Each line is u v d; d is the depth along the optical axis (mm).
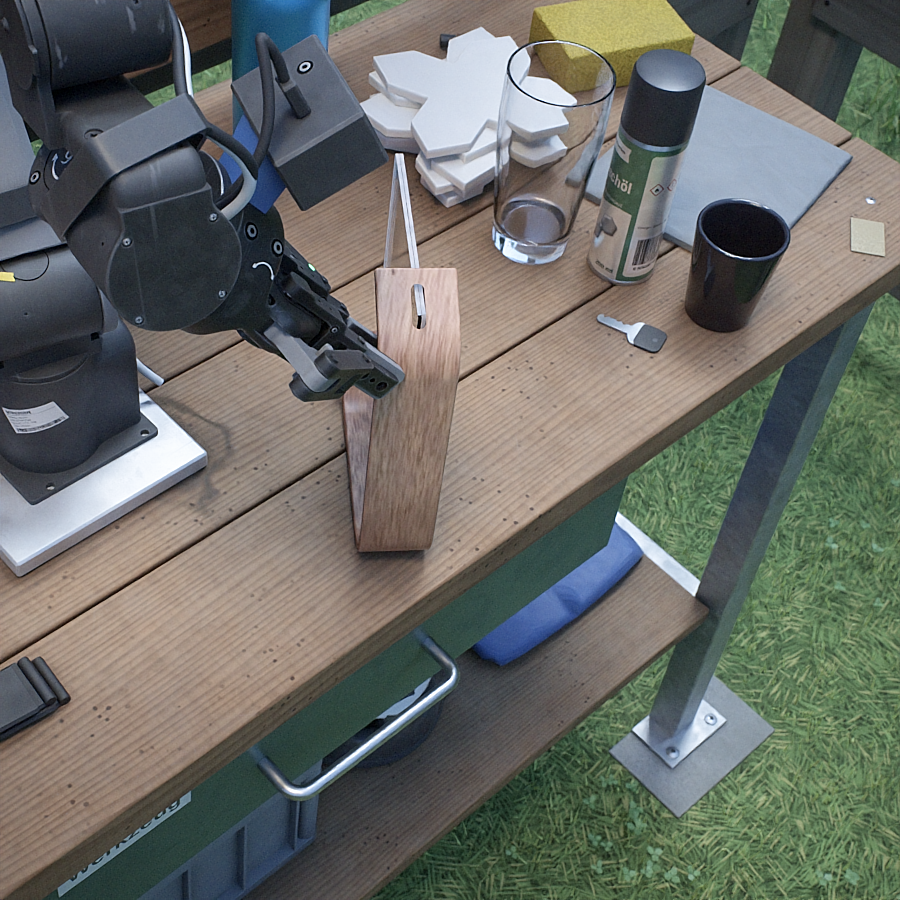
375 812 1430
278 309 709
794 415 1394
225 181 680
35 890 811
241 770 943
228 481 982
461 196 1180
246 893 1354
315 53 687
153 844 918
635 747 1800
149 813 851
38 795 827
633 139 1054
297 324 716
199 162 595
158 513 959
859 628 1954
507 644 1548
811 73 2196
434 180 1162
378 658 988
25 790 828
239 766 937
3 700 847
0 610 901
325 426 1022
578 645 1577
